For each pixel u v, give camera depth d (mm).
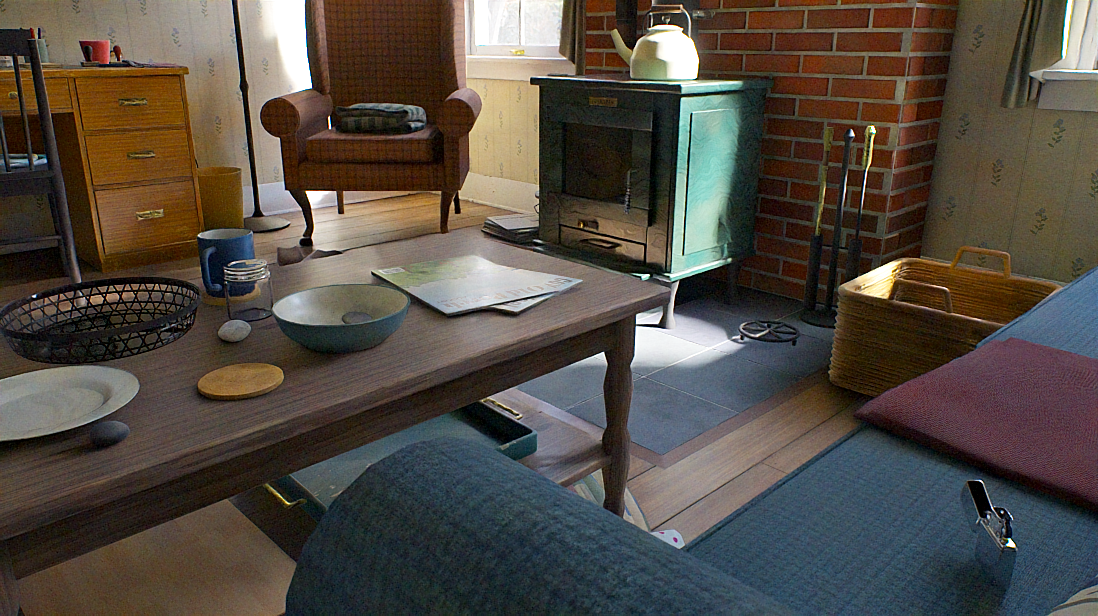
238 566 1093
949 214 2607
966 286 2182
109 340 997
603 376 2099
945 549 646
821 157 2563
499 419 1467
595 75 2682
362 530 386
